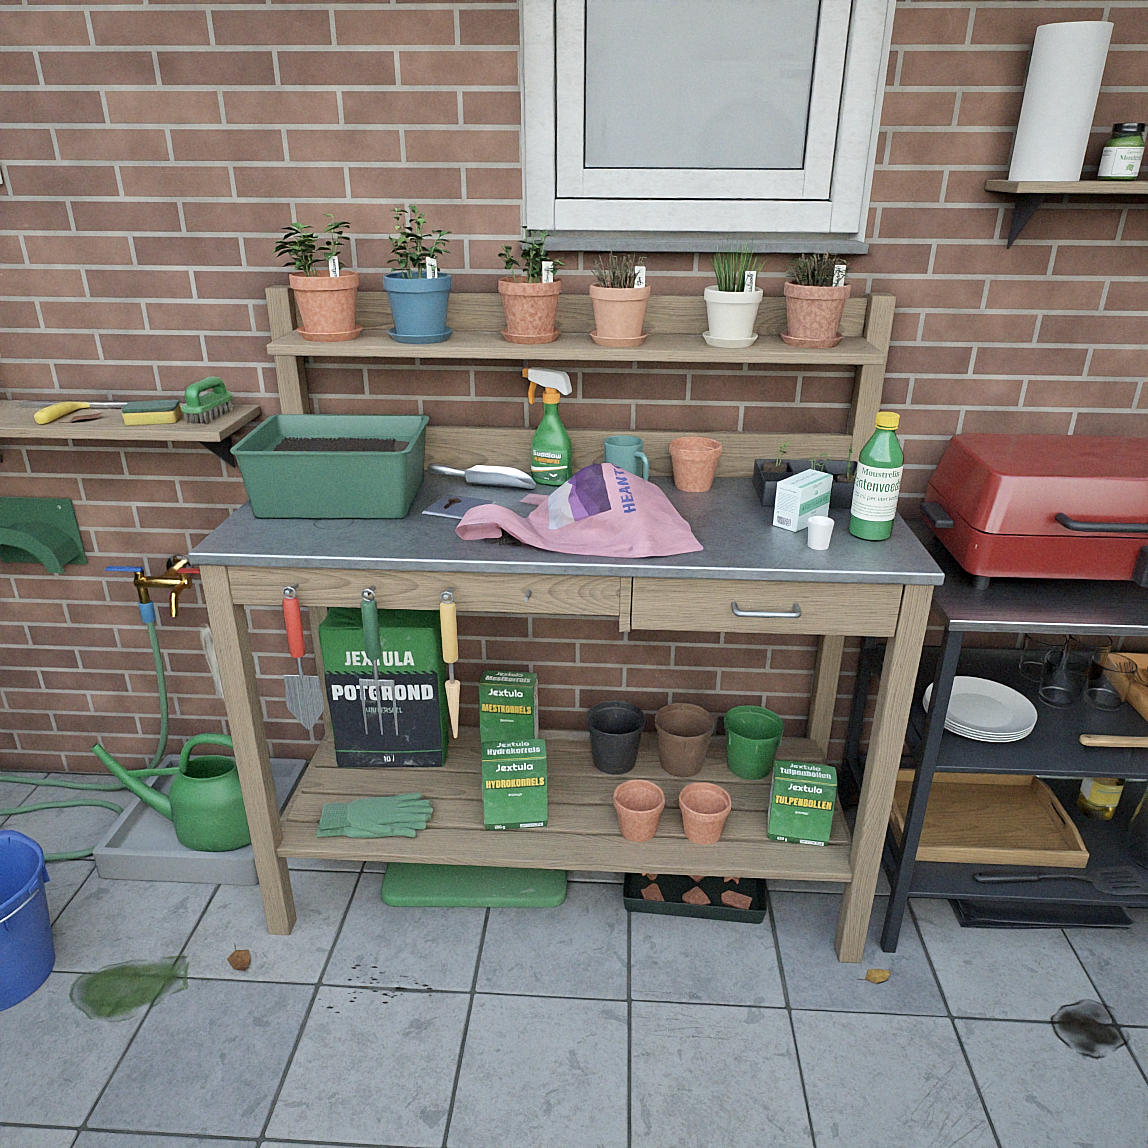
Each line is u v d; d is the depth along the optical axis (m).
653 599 1.458
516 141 1.626
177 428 1.692
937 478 1.709
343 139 1.641
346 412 1.859
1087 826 1.901
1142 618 1.479
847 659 2.038
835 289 1.554
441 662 1.912
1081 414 1.776
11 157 1.686
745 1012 1.667
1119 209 1.617
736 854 1.735
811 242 1.650
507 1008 1.672
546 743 2.061
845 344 1.643
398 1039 1.613
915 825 1.655
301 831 1.788
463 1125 1.469
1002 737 1.646
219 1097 1.512
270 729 2.211
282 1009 1.668
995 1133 1.466
